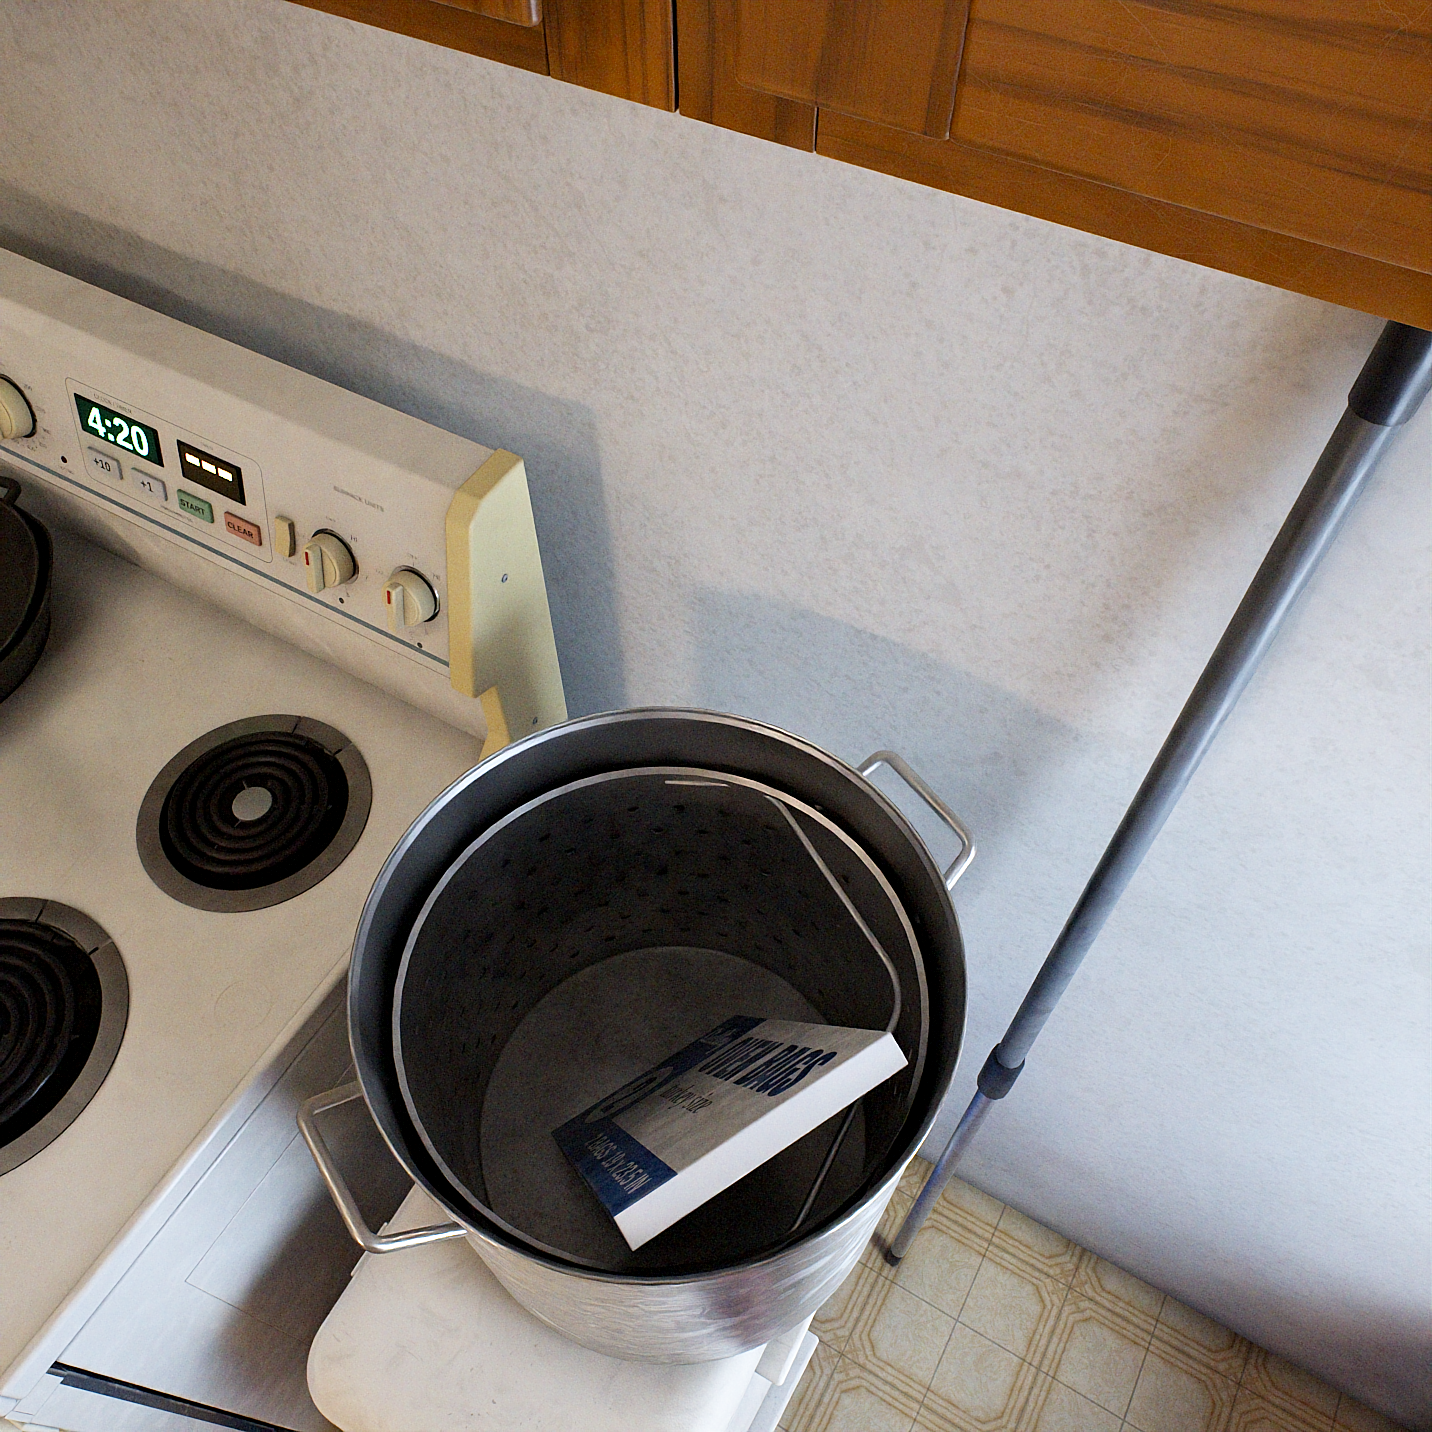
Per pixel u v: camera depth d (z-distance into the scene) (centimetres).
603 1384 91.8
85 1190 84.0
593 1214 98.4
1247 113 22.4
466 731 105.9
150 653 111.9
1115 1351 159.9
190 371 91.1
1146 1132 130.5
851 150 29.5
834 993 102.1
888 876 84.4
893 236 65.7
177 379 91.1
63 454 103.1
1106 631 79.1
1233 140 22.9
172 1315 91.7
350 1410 91.7
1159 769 77.6
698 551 95.8
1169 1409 155.9
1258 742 79.3
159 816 101.4
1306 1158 116.5
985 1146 158.4
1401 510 62.0
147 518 101.9
